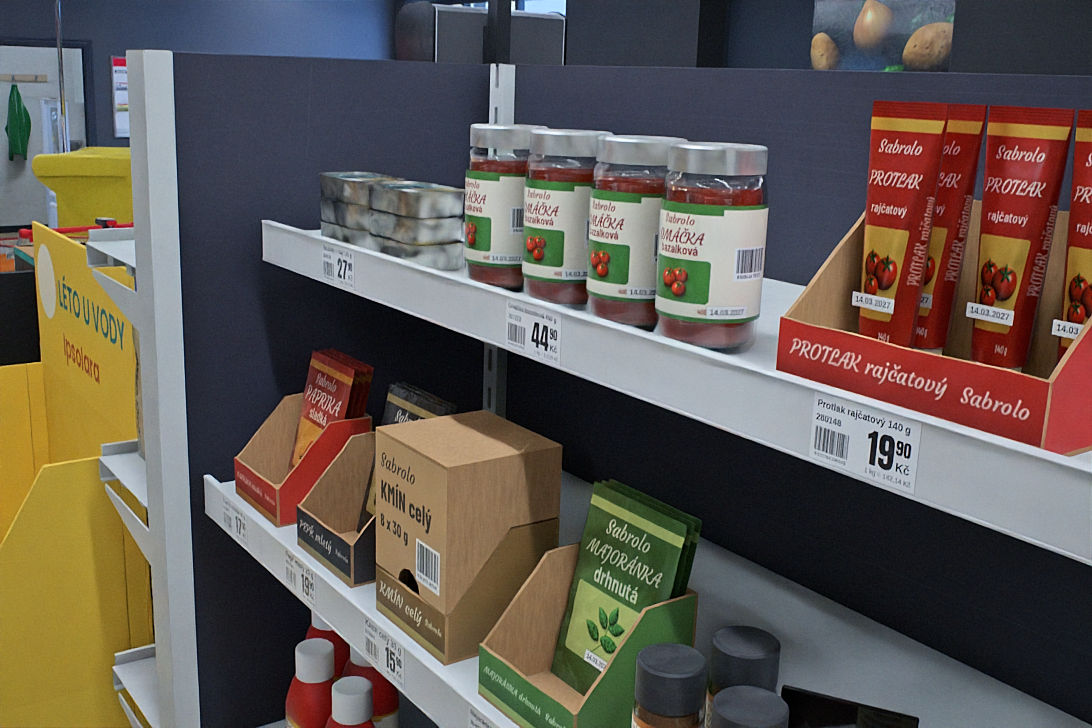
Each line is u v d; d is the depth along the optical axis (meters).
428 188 1.072
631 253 0.793
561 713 0.772
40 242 1.991
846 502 1.016
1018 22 6.020
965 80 0.873
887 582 0.988
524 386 1.417
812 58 7.919
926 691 0.886
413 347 1.435
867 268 0.673
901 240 0.653
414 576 0.986
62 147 7.819
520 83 1.353
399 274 0.999
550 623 0.886
